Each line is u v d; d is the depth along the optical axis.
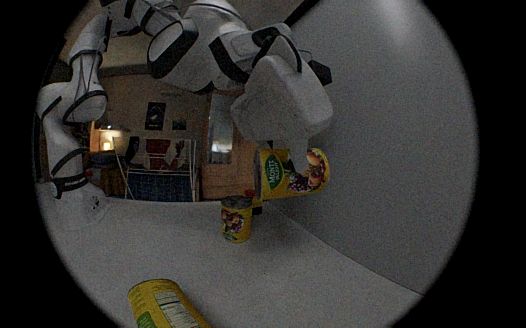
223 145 1.992
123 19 0.099
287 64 0.072
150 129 1.926
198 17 0.101
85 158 0.758
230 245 0.228
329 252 0.190
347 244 0.174
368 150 0.172
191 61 0.140
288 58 0.070
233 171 2.090
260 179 0.147
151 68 0.118
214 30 0.108
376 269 0.095
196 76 0.177
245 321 0.062
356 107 0.191
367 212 0.156
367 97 0.166
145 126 1.872
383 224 0.121
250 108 0.153
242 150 2.139
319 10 0.212
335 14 0.172
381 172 0.145
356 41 0.154
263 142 0.223
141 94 1.758
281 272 0.156
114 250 0.096
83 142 0.996
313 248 0.213
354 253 0.152
